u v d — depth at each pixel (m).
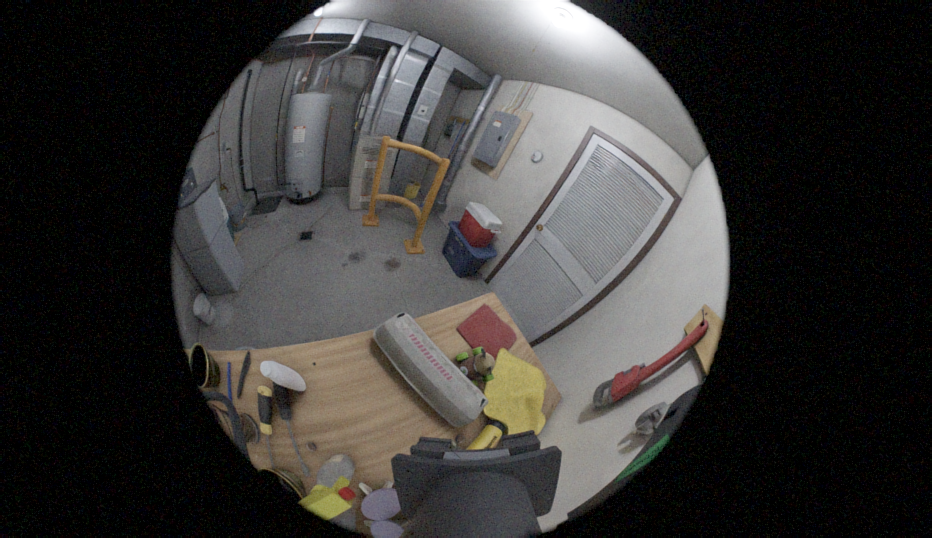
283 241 1.156
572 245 1.182
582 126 0.824
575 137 0.919
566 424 0.229
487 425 0.255
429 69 1.084
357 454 0.136
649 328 0.233
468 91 1.741
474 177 1.990
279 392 0.127
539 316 1.494
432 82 1.202
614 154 0.688
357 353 0.292
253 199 1.165
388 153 1.653
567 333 1.034
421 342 0.295
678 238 0.253
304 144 1.092
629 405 0.113
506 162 1.576
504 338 0.459
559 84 0.750
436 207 2.480
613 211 0.845
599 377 0.302
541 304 1.472
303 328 0.836
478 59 0.953
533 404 0.313
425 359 0.274
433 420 0.250
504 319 0.540
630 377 0.152
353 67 0.905
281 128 0.941
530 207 1.457
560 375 0.537
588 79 0.425
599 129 0.709
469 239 1.717
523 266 1.616
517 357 0.441
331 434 0.143
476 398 0.251
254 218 1.048
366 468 0.119
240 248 0.768
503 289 1.855
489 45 0.622
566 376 0.487
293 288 0.968
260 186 1.234
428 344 0.298
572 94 0.743
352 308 1.150
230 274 0.492
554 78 0.705
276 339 0.654
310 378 0.201
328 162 1.822
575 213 1.113
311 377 0.204
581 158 0.943
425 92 1.286
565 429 0.213
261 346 0.540
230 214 0.665
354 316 1.115
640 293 0.437
